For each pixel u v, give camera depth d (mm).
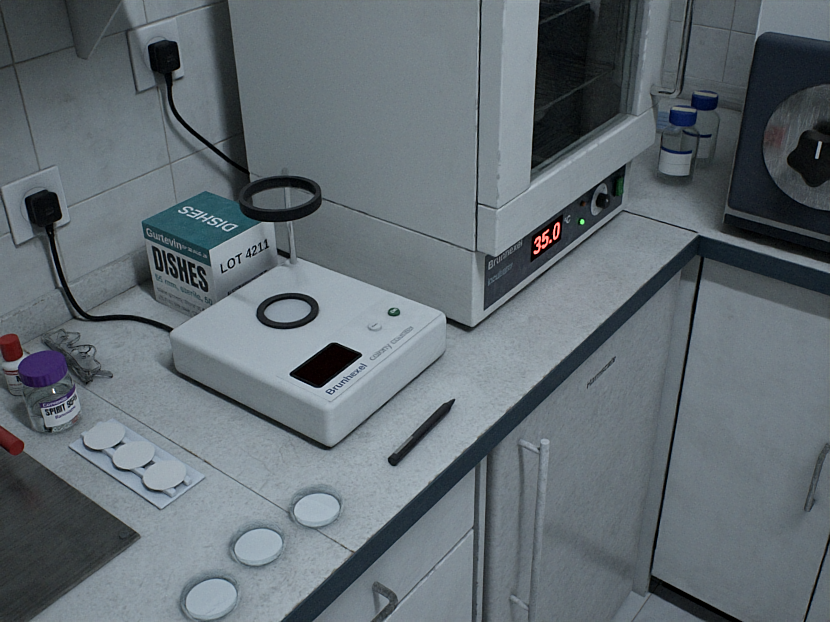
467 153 1148
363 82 1207
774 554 1718
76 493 1034
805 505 1584
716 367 1623
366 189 1289
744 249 1466
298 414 1088
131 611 904
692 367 1655
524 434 1249
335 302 1232
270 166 1398
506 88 1083
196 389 1197
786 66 1304
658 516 1873
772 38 1305
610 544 1724
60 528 990
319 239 1400
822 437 1551
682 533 1839
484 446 1119
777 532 1693
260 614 897
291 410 1093
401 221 1273
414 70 1145
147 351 1271
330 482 1047
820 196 1343
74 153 1276
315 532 985
